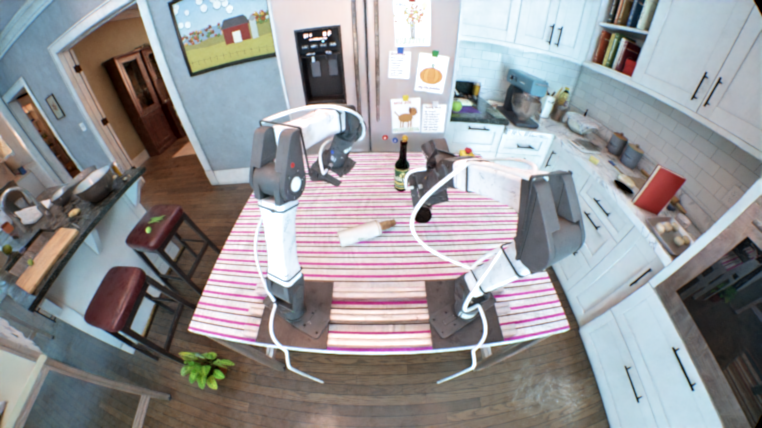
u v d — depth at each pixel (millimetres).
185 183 2556
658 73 625
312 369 1145
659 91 647
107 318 654
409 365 1153
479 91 1618
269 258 457
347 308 626
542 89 1173
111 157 2069
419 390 1049
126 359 1021
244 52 1500
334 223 863
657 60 607
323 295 618
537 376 1006
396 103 1167
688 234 620
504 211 880
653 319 595
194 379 913
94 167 1011
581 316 1090
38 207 662
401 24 876
